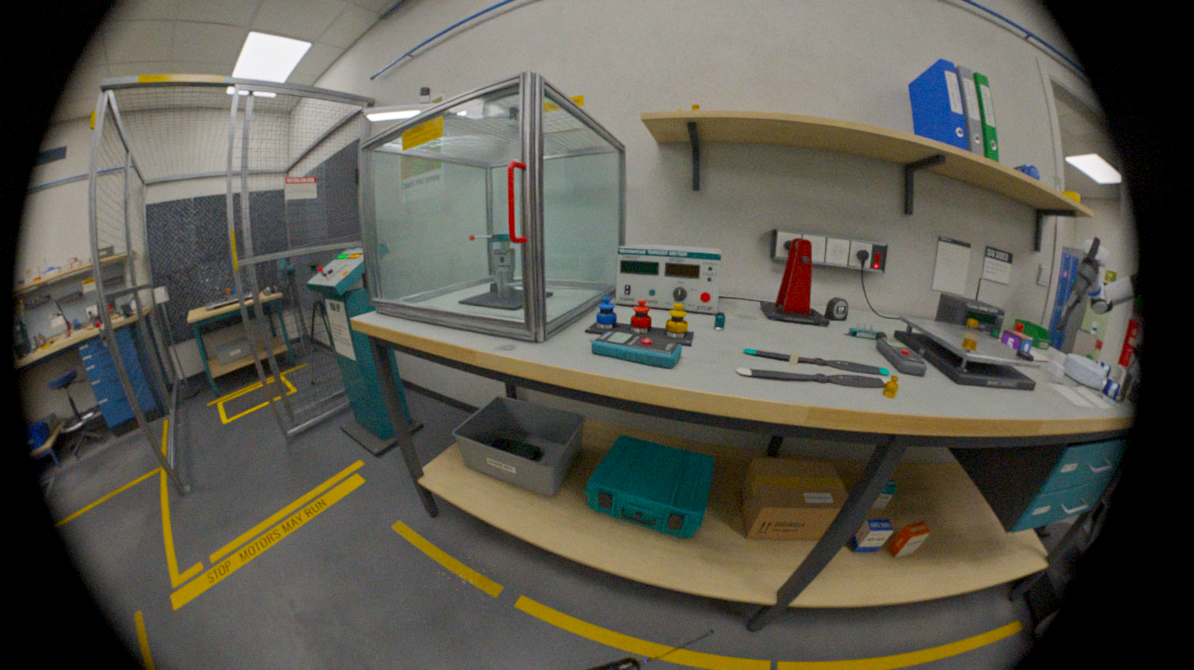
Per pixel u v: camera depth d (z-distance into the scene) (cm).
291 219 246.2
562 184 117.6
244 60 101.3
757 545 66.5
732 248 98.4
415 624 57.3
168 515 45.4
